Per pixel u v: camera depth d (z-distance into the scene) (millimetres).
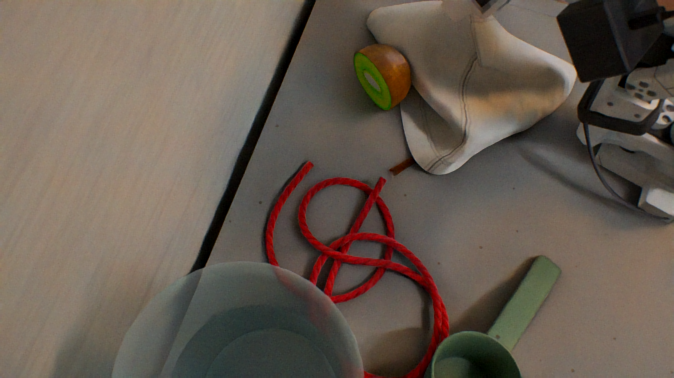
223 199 579
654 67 433
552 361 511
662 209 535
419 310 524
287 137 574
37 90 263
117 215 374
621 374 508
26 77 253
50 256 315
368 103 584
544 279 518
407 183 559
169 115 402
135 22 323
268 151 569
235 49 482
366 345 515
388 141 572
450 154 541
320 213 551
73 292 351
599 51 390
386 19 583
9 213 271
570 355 513
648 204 539
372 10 616
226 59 470
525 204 553
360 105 584
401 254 539
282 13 574
